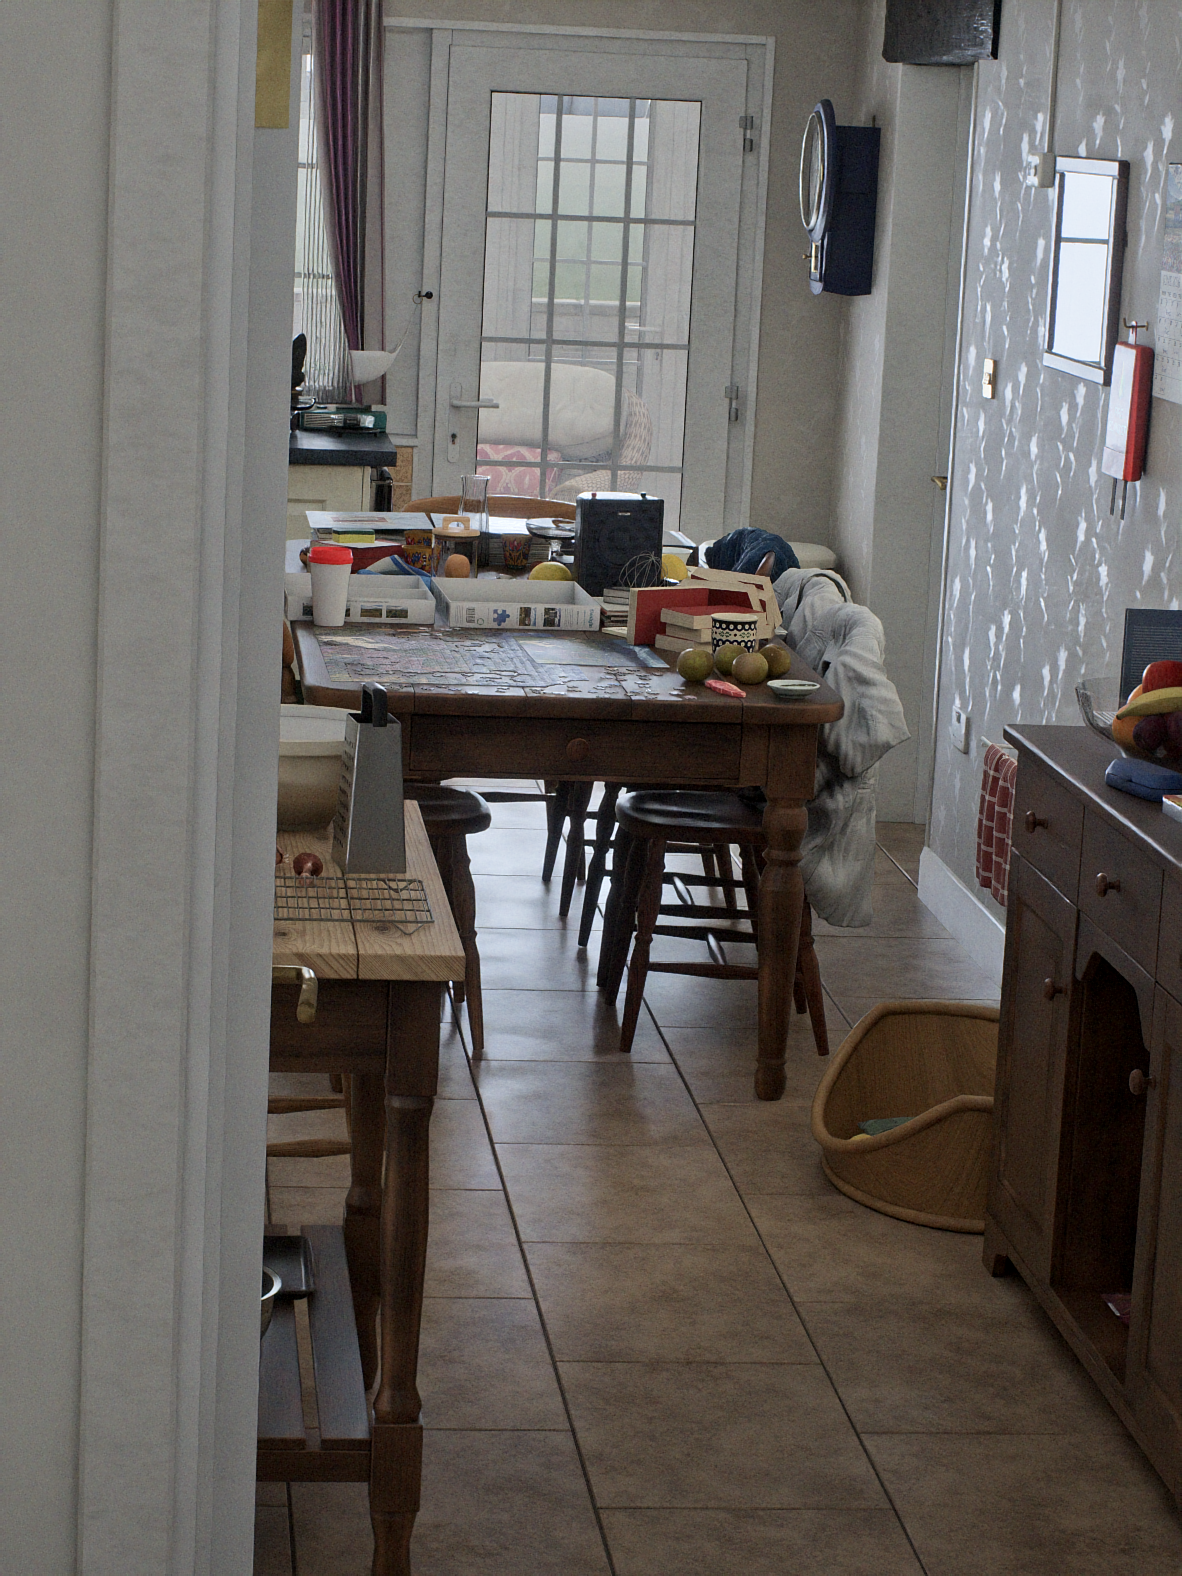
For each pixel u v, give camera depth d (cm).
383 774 470.8
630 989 723.5
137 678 242.0
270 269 255.1
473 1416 521.7
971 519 843.7
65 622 242.4
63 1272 250.5
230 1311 268.5
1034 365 785.2
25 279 238.1
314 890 460.5
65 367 239.4
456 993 758.0
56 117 236.4
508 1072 706.8
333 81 986.6
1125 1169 553.5
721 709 672.5
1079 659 739.3
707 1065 718.9
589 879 810.1
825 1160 649.8
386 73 1004.4
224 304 239.7
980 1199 616.8
